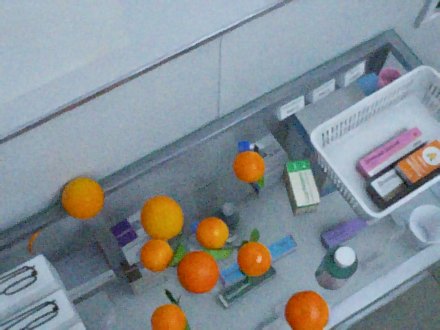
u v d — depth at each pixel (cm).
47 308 103.3
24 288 99.9
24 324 102.3
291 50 116.9
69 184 110.9
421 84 121.9
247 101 125.7
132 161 120.3
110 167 117.3
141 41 86.5
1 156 94.0
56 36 75.9
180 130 120.2
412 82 120.8
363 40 131.4
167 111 110.7
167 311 102.0
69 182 112.1
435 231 112.1
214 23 92.7
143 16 82.0
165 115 111.6
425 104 124.0
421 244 110.1
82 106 94.5
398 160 118.4
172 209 108.6
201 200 162.9
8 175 99.8
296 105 122.7
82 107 94.7
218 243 109.2
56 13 72.6
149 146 118.8
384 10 124.4
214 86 112.4
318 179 139.0
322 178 136.3
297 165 113.7
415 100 125.4
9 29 70.6
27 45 74.5
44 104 86.7
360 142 121.6
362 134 122.3
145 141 116.0
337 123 115.5
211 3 87.9
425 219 113.0
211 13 90.0
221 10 90.8
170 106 109.7
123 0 77.2
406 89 121.7
